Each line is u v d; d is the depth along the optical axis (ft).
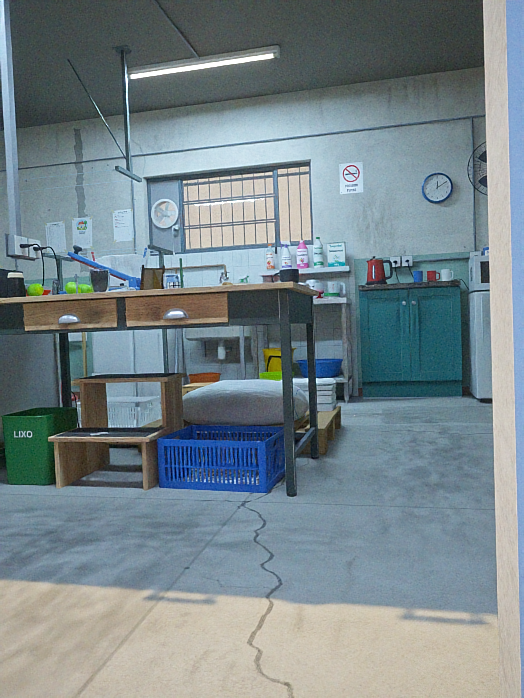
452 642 3.765
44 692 3.406
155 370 16.391
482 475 7.737
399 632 3.911
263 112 16.983
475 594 4.407
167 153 17.717
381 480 7.686
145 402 12.023
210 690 3.364
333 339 16.826
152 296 7.699
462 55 14.870
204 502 7.018
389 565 4.993
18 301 7.764
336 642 3.818
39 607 4.474
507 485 1.447
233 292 7.176
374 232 16.420
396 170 16.204
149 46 13.759
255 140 17.076
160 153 17.721
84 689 3.420
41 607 4.473
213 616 4.228
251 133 17.093
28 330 7.852
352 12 12.607
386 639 3.831
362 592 4.513
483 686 3.302
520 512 1.293
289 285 6.915
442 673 3.439
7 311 7.918
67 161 18.495
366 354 15.755
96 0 11.772
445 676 3.409
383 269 15.774
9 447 8.177
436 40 14.018
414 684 3.345
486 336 14.089
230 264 17.426
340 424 11.690
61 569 5.182
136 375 8.722
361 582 4.687
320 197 16.720
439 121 15.837
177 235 18.108
